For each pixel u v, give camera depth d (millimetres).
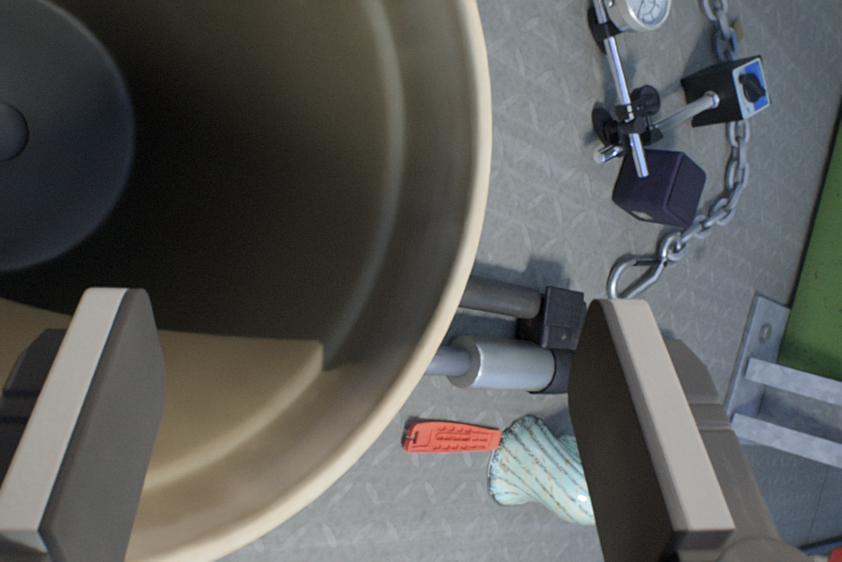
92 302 91
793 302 1070
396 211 301
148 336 99
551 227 652
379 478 570
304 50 306
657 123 677
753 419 955
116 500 86
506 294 583
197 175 362
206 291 332
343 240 310
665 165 670
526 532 719
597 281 716
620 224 723
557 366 619
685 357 98
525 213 624
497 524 684
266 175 338
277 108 328
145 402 98
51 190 361
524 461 645
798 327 1026
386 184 301
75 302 341
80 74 360
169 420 278
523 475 646
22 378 86
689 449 81
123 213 381
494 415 649
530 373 599
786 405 1006
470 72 265
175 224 362
